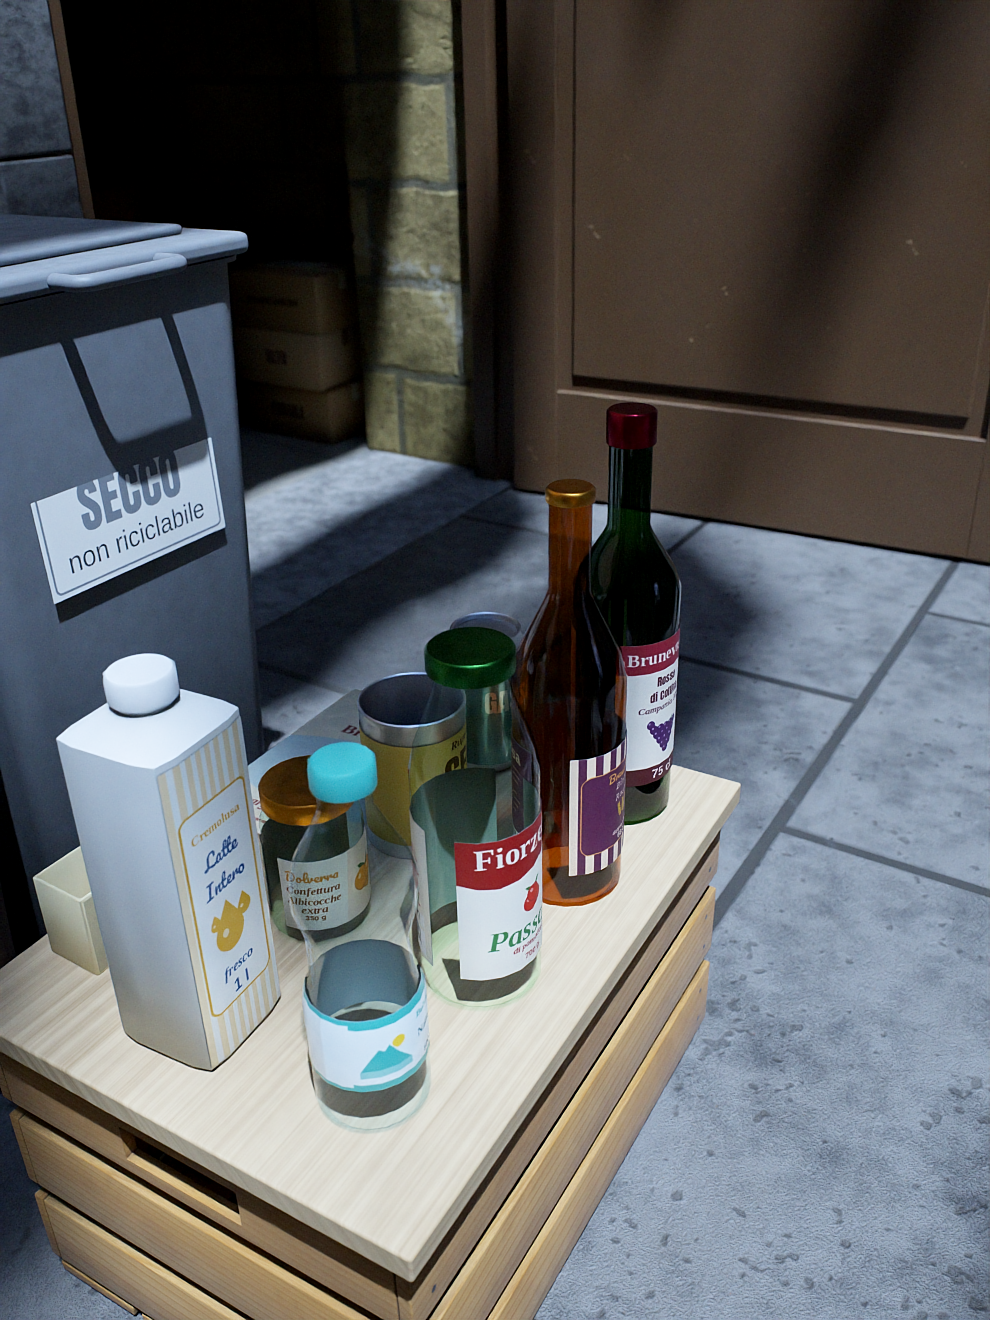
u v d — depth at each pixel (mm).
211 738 588
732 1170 885
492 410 2256
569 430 2149
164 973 624
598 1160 814
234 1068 654
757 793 1333
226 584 1077
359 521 2140
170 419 966
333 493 2281
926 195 1706
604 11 1815
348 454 2502
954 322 1760
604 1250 828
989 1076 958
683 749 1420
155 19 2685
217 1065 652
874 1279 802
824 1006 1034
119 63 2796
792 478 1981
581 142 1919
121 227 954
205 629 1068
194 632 1057
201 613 1058
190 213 2865
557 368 2114
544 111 1922
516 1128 630
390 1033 581
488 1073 646
